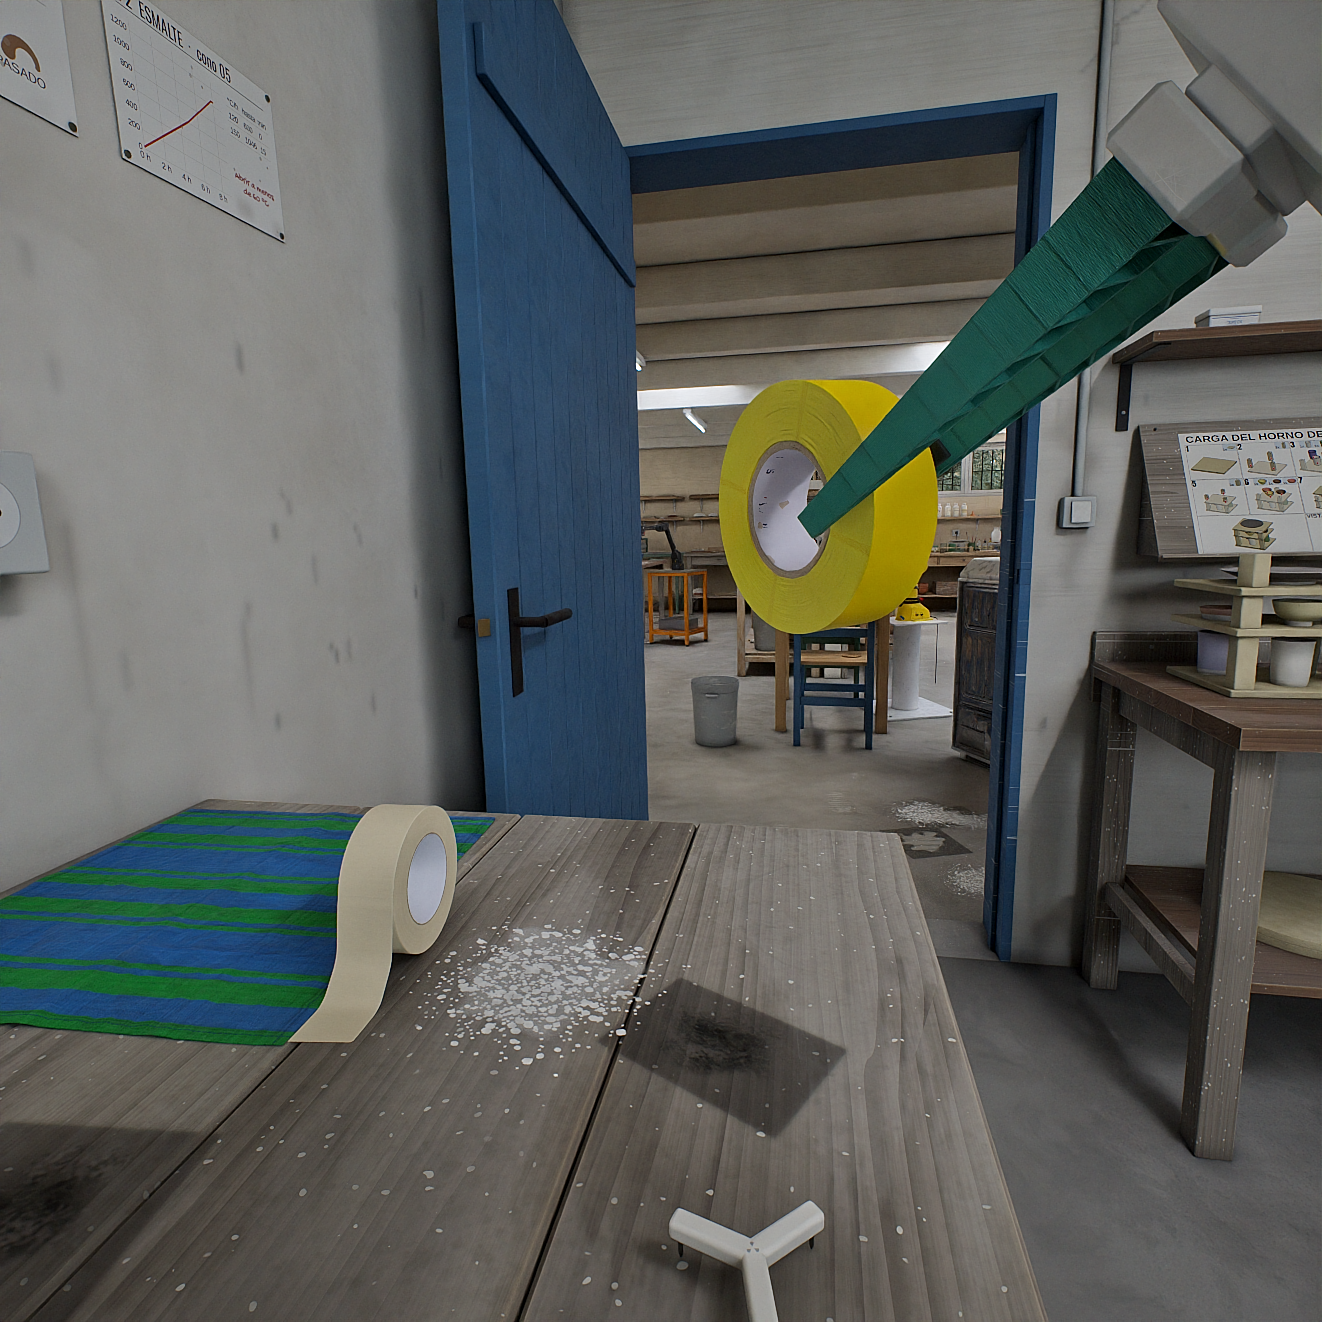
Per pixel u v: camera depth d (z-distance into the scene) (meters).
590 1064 0.357
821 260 3.857
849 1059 0.357
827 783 3.401
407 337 1.121
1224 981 1.301
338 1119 0.327
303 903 0.519
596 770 1.586
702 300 3.996
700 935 0.469
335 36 0.945
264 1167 0.303
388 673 1.076
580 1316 0.242
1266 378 1.666
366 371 1.017
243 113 0.790
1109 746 1.763
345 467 0.972
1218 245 0.176
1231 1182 1.306
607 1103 0.333
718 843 0.607
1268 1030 1.691
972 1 1.658
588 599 1.519
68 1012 0.405
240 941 0.473
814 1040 0.370
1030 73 1.659
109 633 0.644
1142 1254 1.182
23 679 0.573
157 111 0.685
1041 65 1.653
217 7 0.756
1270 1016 1.739
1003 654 1.923
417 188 1.147
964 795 3.208
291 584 0.872
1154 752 1.832
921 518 0.222
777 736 4.194
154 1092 0.346
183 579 0.720
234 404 0.783
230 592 0.779
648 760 3.809
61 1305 0.250
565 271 1.359
